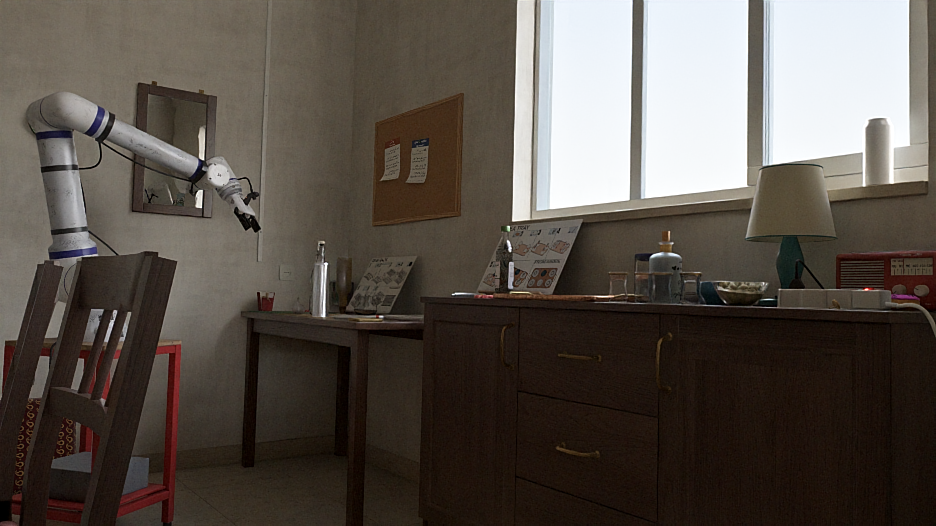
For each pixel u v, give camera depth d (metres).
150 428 3.406
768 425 1.552
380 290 3.468
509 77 2.970
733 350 1.634
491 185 3.029
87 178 3.275
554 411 2.073
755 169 2.175
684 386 1.735
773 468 1.538
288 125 3.844
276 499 3.021
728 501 1.619
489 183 3.041
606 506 1.909
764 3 2.183
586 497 1.958
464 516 2.398
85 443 2.740
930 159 1.702
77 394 1.196
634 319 1.857
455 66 3.284
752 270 2.054
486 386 2.329
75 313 1.297
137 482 2.558
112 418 0.974
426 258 3.395
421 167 3.447
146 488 2.590
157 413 3.425
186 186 2.968
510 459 2.215
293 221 3.848
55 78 3.210
